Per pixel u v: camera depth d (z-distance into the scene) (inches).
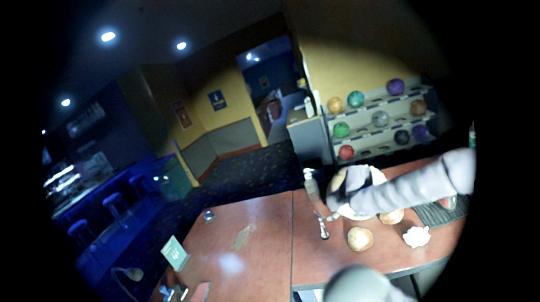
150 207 169.90
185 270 37.39
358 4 79.43
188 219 126.43
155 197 189.24
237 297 28.31
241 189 137.66
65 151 192.46
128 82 144.36
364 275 8.76
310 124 108.73
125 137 167.27
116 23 73.25
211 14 110.84
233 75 182.28
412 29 78.52
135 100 149.98
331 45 89.36
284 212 43.26
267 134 233.55
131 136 165.56
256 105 640.33
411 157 94.25
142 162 175.65
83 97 145.30
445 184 11.45
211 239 43.87
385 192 15.75
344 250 29.15
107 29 73.61
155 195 190.30
